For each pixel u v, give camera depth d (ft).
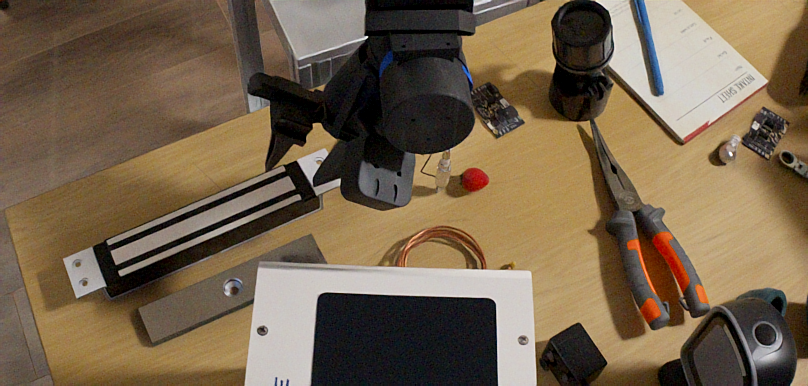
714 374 2.033
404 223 2.659
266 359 1.704
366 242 2.626
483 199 2.698
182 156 2.832
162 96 6.075
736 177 2.703
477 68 3.007
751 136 2.764
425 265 2.573
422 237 2.617
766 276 2.486
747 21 3.109
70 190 2.768
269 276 1.812
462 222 2.653
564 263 2.555
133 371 2.401
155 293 2.546
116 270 2.471
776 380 1.832
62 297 2.543
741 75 2.921
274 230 2.655
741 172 2.714
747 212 2.623
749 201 2.647
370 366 1.685
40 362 4.928
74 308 2.521
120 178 2.790
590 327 2.429
